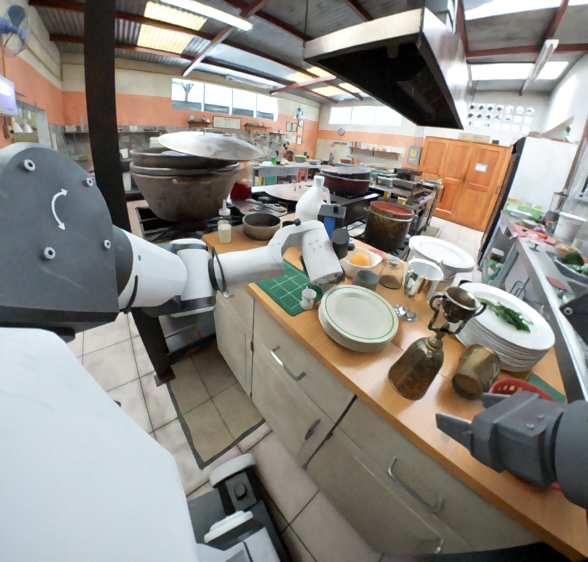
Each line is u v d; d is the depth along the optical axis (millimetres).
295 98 6320
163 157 851
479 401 277
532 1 1120
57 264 83
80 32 2162
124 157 3537
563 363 325
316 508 521
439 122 2895
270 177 5938
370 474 339
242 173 3110
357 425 362
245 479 514
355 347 395
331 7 2017
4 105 1003
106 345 1107
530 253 905
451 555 256
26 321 60
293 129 6689
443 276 434
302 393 512
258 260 366
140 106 3753
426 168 4447
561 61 1705
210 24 2453
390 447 298
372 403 313
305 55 1225
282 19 2353
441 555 263
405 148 5219
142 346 1163
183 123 4457
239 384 1032
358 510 384
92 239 116
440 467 220
